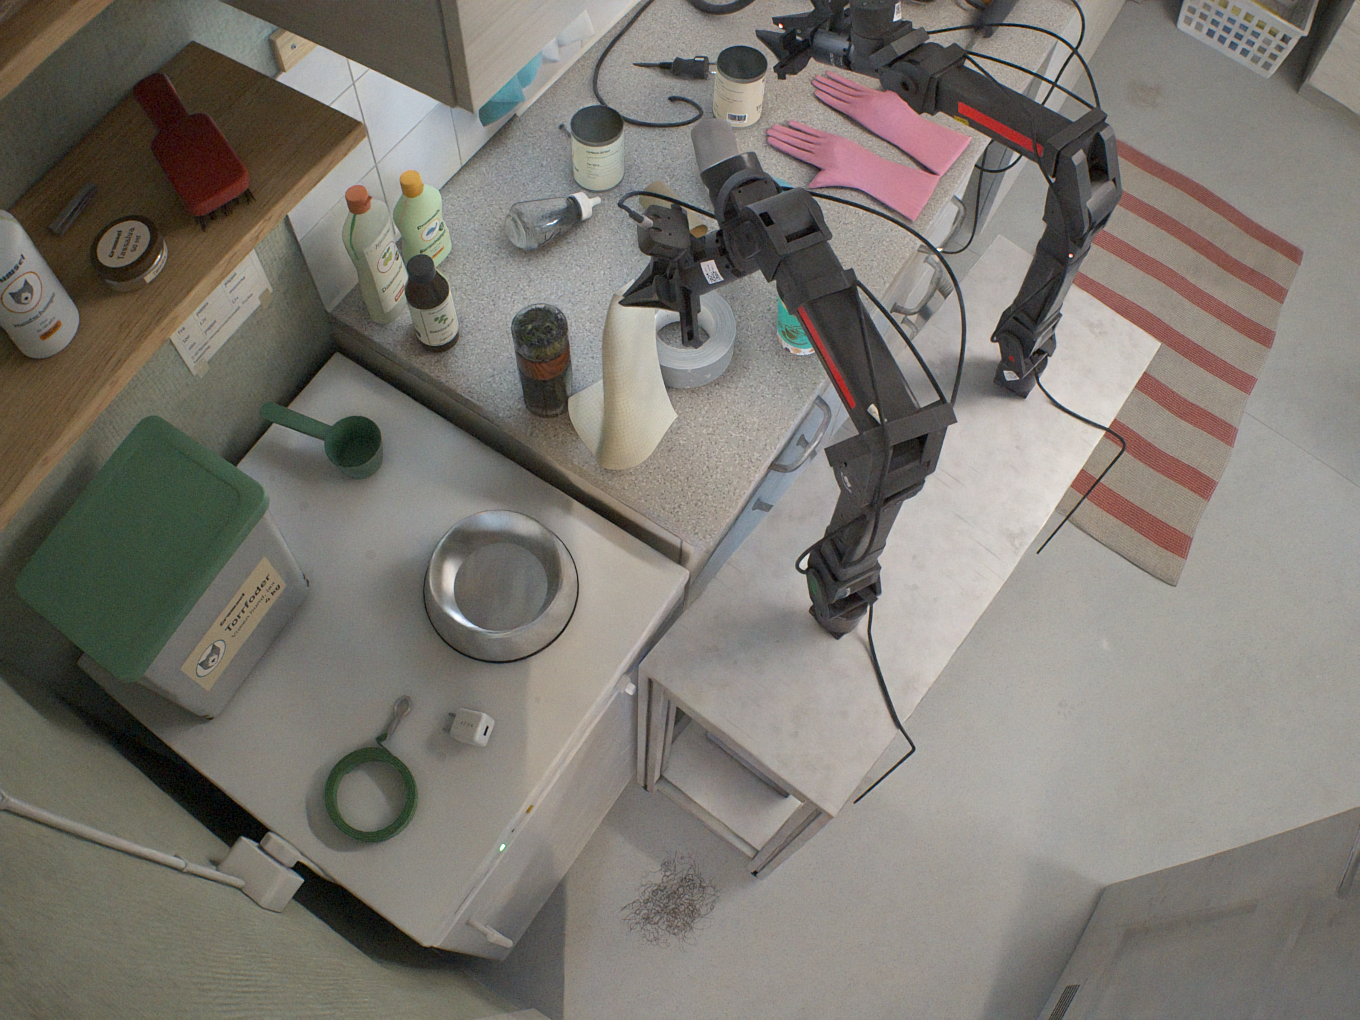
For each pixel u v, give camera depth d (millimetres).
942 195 1575
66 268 871
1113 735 2162
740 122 1601
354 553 1381
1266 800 2103
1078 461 1500
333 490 1416
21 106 848
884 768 2131
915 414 993
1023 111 1183
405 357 1441
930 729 2164
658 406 1375
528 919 1871
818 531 1449
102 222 891
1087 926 1986
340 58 1197
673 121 1620
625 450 1326
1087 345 1580
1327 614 2276
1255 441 2453
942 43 1713
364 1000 923
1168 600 2285
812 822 1390
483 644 1294
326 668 1319
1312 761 2136
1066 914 2013
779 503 1464
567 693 1315
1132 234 2686
